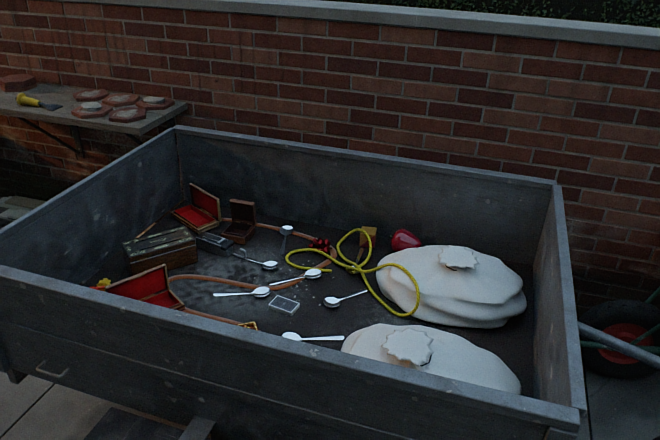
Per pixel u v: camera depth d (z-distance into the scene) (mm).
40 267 1660
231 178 2273
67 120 2423
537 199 1894
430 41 2153
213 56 2489
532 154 2241
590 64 2008
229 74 2506
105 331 1305
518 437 1044
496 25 2034
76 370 1431
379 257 2043
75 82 2812
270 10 2285
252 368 1195
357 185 2098
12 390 2066
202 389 1291
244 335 1151
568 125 2136
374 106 2361
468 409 1050
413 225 2103
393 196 2071
